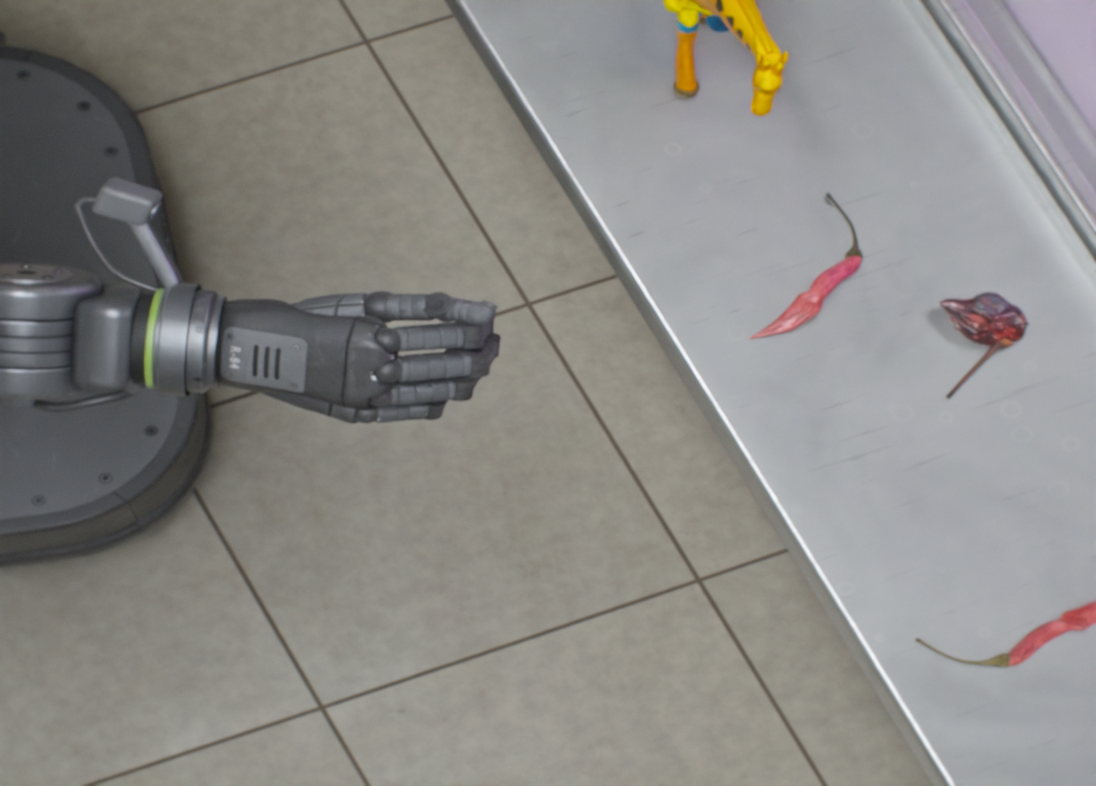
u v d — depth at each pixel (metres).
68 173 1.925
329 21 2.230
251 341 1.262
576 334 2.178
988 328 1.412
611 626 2.121
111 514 1.881
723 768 2.099
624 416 2.163
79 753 2.068
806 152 1.452
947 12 1.442
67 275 1.277
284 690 2.091
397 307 1.258
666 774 2.095
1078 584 1.403
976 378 1.427
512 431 2.154
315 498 2.130
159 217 1.923
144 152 1.934
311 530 2.124
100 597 2.099
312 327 1.256
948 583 1.399
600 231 1.436
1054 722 1.384
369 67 2.222
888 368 1.425
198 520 2.120
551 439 2.155
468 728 2.093
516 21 1.460
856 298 1.434
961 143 1.460
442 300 1.251
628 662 2.115
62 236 1.914
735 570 2.139
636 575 2.132
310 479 2.134
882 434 1.416
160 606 2.101
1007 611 1.397
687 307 1.426
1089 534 1.410
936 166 1.455
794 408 1.416
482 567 2.126
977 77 1.452
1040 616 1.398
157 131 2.197
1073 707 1.387
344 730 2.087
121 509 1.882
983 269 1.443
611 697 2.107
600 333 2.179
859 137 1.456
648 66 1.458
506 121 2.219
